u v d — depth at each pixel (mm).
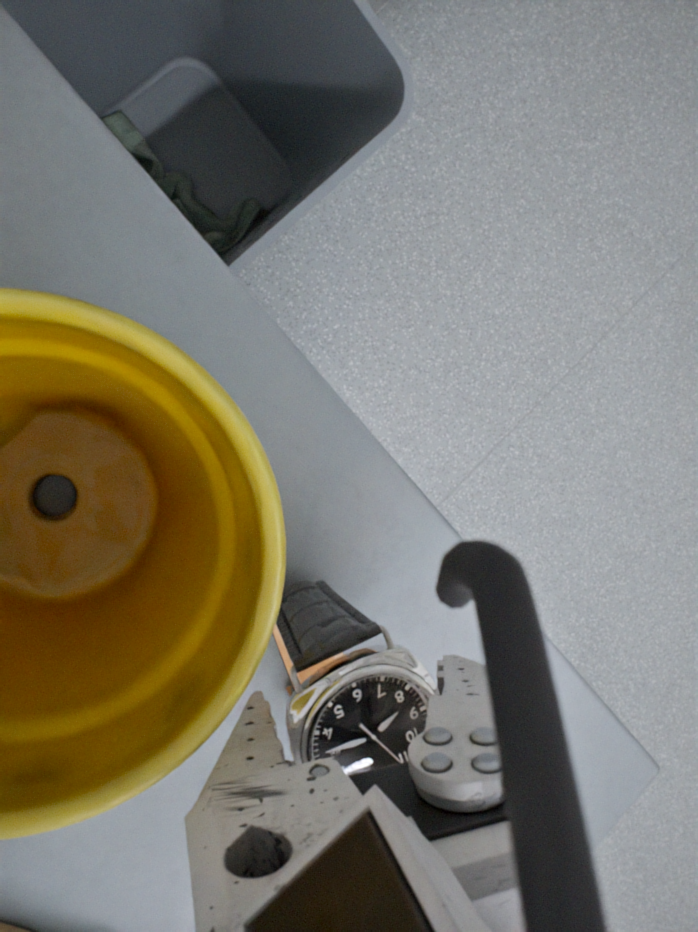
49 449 208
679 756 1496
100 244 216
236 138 1054
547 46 1235
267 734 180
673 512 1425
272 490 141
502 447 1287
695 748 1508
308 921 98
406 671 187
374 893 95
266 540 143
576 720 290
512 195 1243
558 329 1299
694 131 1349
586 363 1325
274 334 235
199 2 901
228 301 229
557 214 1275
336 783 143
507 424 1286
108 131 214
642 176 1322
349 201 1153
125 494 216
